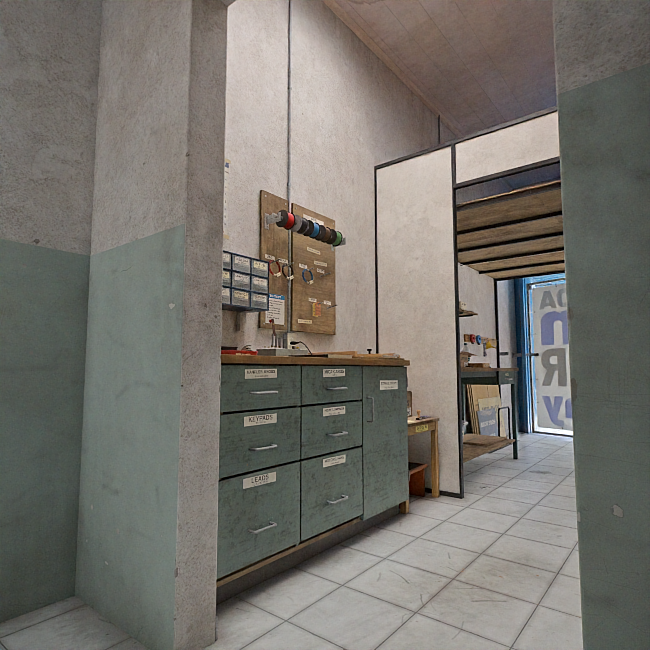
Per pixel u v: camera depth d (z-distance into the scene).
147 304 1.505
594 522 0.672
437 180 3.214
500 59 3.790
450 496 2.987
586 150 0.713
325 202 3.033
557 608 1.595
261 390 1.752
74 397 1.725
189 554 1.345
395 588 1.741
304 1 2.974
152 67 1.593
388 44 3.615
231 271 2.153
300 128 2.870
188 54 1.453
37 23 1.695
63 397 1.695
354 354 2.364
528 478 3.494
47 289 1.672
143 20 1.658
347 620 1.519
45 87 1.705
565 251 0.722
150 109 1.581
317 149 2.996
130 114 1.671
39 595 1.598
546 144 2.770
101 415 1.653
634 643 0.632
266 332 2.538
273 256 2.581
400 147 3.918
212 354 1.451
